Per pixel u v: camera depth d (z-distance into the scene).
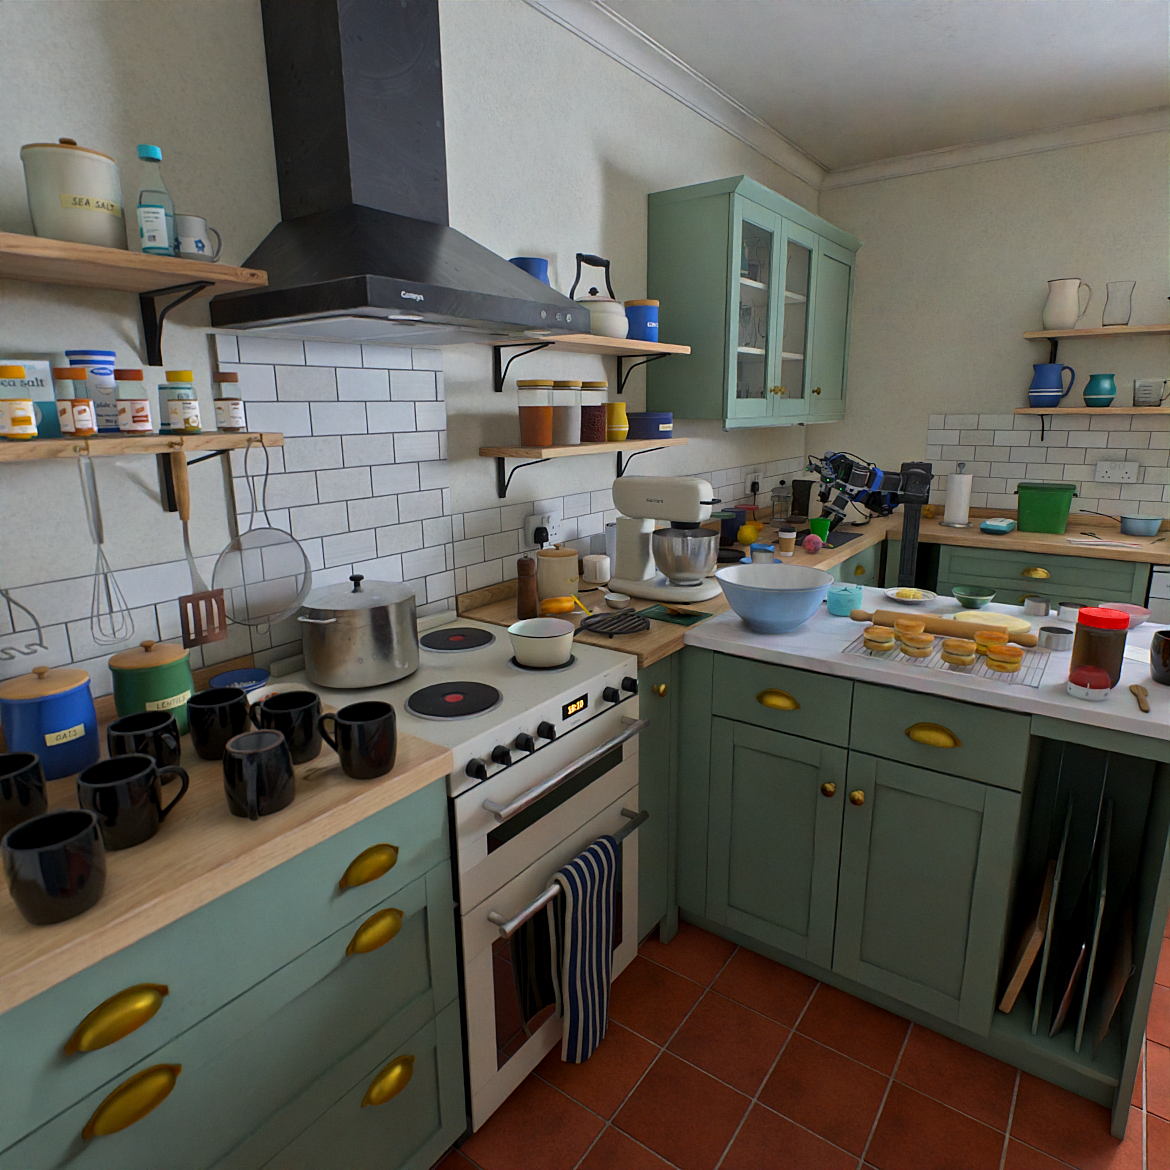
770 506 3.796
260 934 1.018
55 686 1.147
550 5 2.068
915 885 1.679
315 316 1.287
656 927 2.156
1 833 0.980
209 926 0.955
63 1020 0.828
